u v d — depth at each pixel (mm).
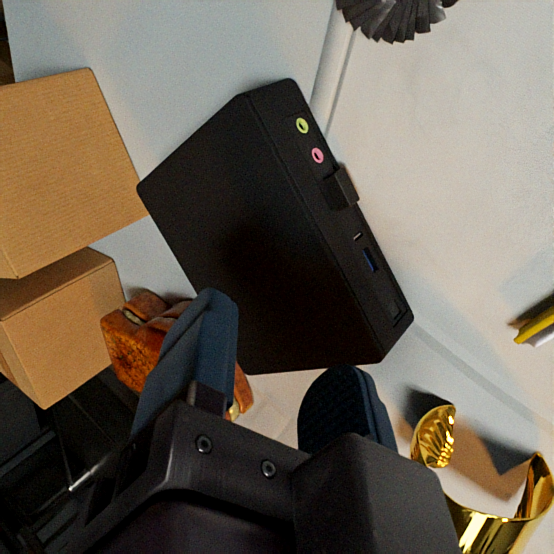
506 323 209
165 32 254
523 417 227
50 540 3383
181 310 353
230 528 92
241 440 109
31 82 282
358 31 188
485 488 267
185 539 85
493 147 178
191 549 84
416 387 262
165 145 299
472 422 249
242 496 100
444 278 218
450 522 104
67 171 296
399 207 215
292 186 199
